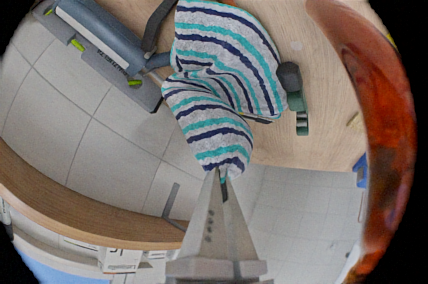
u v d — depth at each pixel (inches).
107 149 9.98
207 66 6.16
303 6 2.47
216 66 4.98
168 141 14.83
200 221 3.12
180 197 16.38
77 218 4.59
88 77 8.03
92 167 8.92
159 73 9.68
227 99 8.97
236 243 2.81
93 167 8.99
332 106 5.99
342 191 24.46
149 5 4.47
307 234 25.61
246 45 4.27
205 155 5.77
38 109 4.89
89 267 5.66
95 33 4.49
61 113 6.66
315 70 4.86
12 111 2.51
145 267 10.58
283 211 33.86
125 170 11.27
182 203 16.65
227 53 4.50
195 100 6.53
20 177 2.36
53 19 2.61
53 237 4.58
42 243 3.06
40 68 4.19
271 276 23.66
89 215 5.84
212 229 2.85
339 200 23.97
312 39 3.59
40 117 5.13
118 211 9.50
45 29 2.89
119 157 10.83
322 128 8.09
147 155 13.00
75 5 2.47
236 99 8.53
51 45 4.30
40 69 4.22
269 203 37.67
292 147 12.42
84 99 8.09
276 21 3.79
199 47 5.24
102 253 6.34
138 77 10.20
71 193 6.67
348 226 17.59
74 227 3.70
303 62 4.90
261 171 40.48
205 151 5.81
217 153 5.54
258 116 10.44
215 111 6.22
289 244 27.21
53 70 5.33
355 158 8.37
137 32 6.33
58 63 5.52
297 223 29.37
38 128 5.05
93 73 8.29
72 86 7.07
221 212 3.46
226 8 3.62
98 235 4.58
